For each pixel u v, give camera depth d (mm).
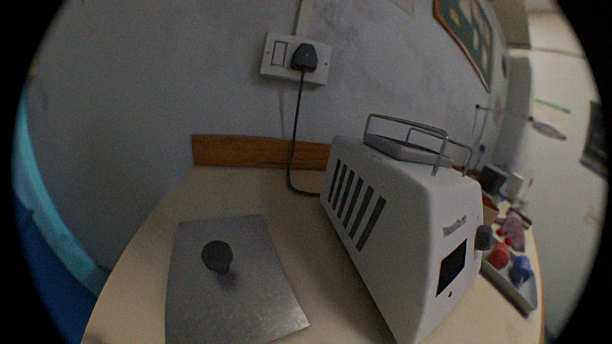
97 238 231
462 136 534
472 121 520
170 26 143
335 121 343
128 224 280
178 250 100
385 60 300
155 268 78
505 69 447
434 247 62
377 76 315
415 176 83
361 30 254
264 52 215
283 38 211
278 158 325
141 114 200
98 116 138
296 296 101
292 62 226
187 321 51
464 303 74
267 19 205
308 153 339
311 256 144
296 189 253
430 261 60
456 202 79
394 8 230
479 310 58
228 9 171
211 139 267
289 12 207
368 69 303
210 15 166
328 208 196
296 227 182
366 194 121
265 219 184
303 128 331
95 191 190
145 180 261
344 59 281
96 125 142
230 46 213
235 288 90
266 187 257
